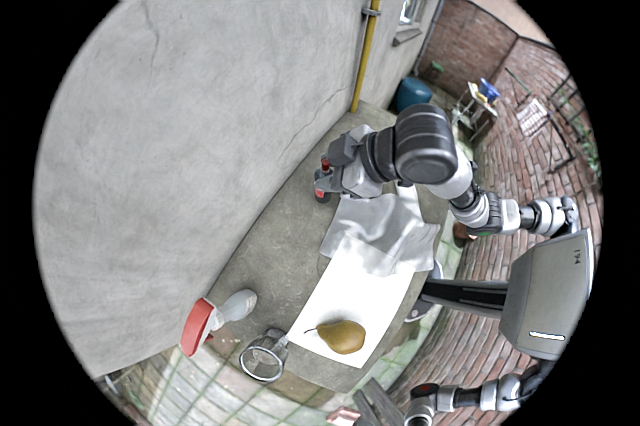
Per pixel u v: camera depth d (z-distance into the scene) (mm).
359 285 331
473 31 762
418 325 962
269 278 335
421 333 930
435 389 183
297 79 218
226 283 326
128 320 96
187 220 182
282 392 752
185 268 212
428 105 119
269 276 337
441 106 1900
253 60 132
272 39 126
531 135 419
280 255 354
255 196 327
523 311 122
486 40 722
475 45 950
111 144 54
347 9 156
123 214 86
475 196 186
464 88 1776
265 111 210
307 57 196
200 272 260
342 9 150
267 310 310
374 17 189
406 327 964
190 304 260
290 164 392
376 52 395
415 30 655
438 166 117
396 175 163
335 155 192
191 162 148
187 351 114
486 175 1178
